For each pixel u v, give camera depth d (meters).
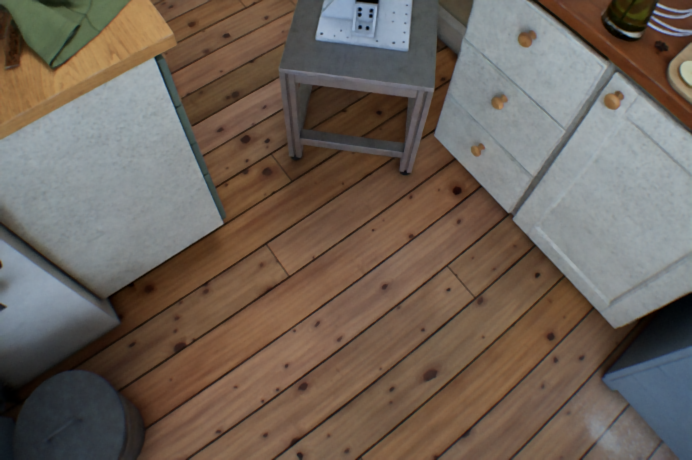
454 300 1.494
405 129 1.823
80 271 1.206
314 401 1.333
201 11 2.124
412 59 1.383
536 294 1.503
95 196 1.053
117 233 1.197
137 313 1.449
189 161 1.185
